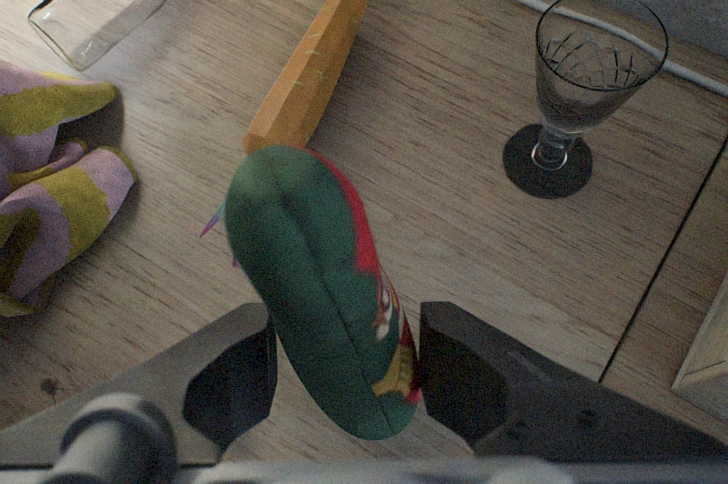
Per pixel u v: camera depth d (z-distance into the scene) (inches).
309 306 3.85
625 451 3.69
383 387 5.83
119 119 12.78
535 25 12.91
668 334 10.05
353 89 12.61
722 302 9.70
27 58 13.69
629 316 10.24
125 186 11.63
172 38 13.58
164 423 3.41
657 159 11.38
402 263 10.95
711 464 3.61
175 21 13.79
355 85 12.65
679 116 11.72
